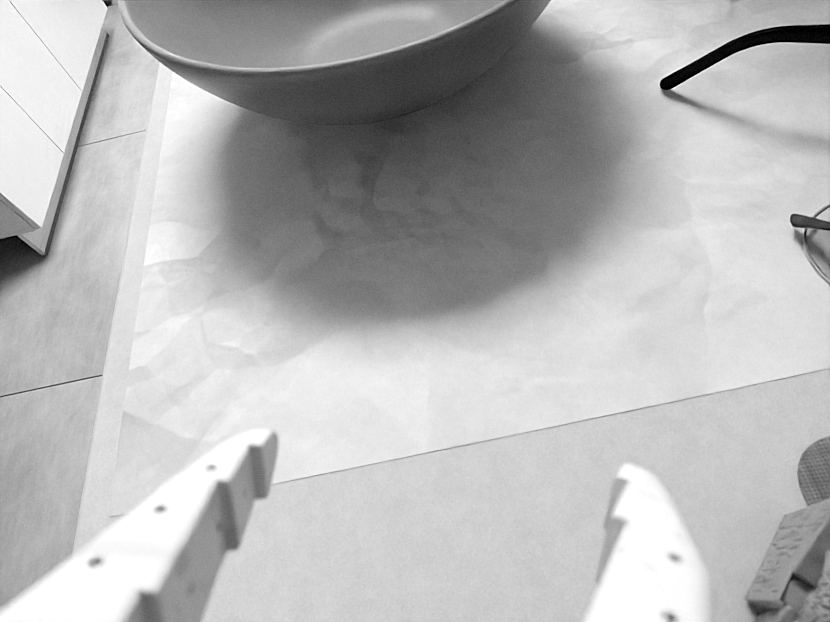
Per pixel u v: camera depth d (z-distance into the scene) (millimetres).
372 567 188
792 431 190
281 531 199
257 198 290
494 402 212
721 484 185
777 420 193
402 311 240
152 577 61
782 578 148
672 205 248
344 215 274
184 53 276
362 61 205
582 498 189
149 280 271
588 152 272
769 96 273
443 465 203
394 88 224
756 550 173
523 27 236
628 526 73
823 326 208
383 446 209
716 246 233
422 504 196
